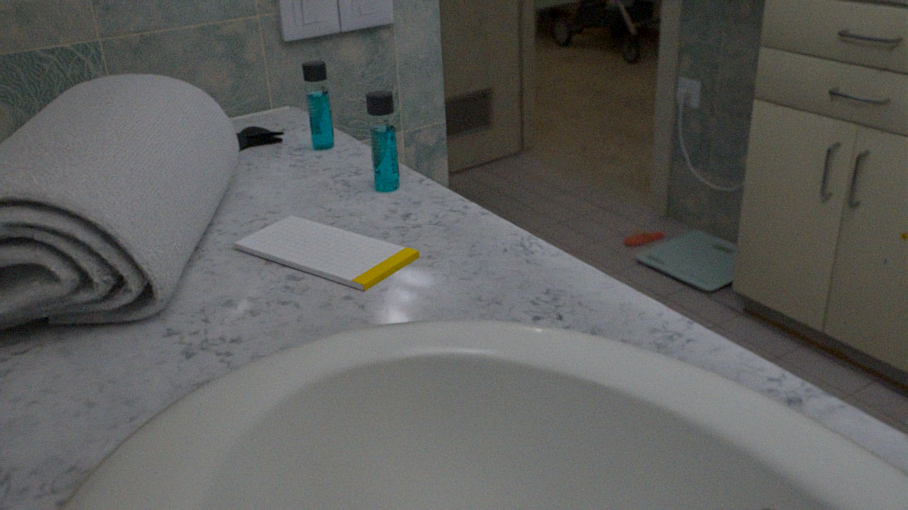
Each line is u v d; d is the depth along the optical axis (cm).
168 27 110.3
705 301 245.9
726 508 52.2
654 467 55.8
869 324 200.8
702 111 273.0
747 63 253.4
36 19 102.1
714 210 280.3
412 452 61.8
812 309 213.2
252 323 68.2
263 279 75.0
